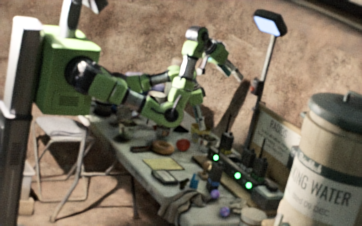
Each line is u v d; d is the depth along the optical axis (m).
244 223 2.467
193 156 3.200
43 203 4.130
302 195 2.198
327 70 3.788
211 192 2.854
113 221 4.117
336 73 3.732
